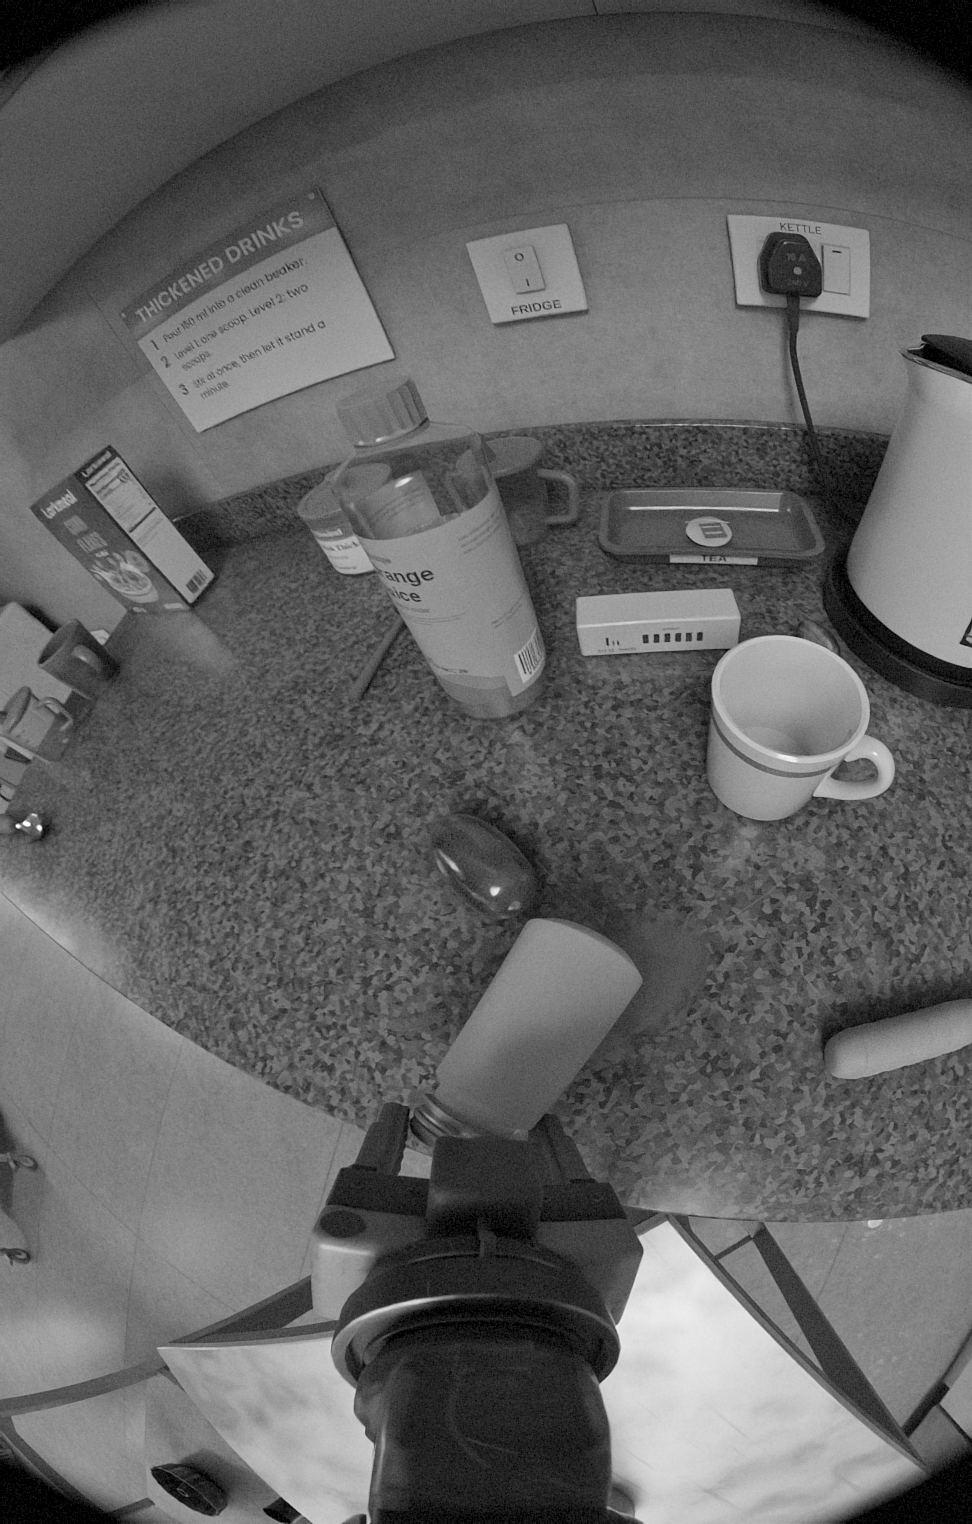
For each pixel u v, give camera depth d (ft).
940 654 0.766
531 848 0.952
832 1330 0.646
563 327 1.076
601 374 1.193
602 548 1.352
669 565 1.247
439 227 0.823
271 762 1.267
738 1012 0.695
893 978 0.628
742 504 1.265
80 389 1.358
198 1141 3.342
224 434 1.622
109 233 0.697
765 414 1.137
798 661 0.741
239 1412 0.343
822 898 0.742
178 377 1.338
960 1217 1.437
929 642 0.768
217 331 1.159
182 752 1.411
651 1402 0.318
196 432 1.615
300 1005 0.903
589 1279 0.234
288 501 1.863
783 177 0.440
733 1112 0.611
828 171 0.363
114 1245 2.718
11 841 1.534
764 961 0.723
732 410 1.168
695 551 1.143
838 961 0.679
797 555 1.050
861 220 0.455
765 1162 0.547
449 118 0.477
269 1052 0.863
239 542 2.137
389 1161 0.406
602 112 0.409
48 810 1.531
